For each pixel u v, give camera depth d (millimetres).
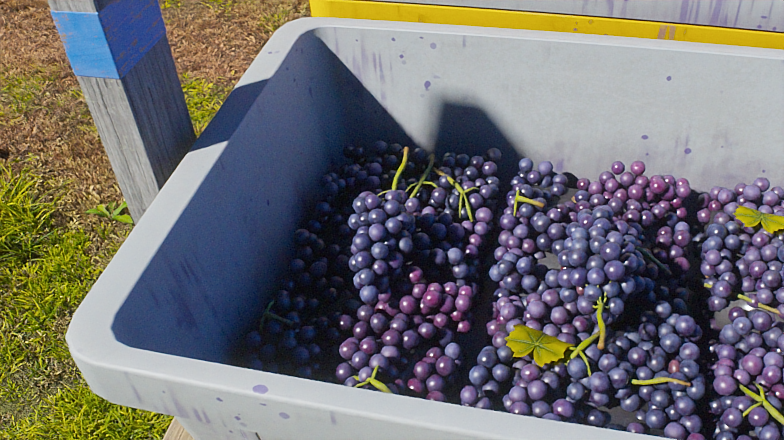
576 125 673
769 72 601
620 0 639
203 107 1981
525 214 623
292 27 675
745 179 662
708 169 666
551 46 636
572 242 524
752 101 619
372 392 381
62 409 1262
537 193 650
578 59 637
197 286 517
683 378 485
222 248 548
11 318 1455
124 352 410
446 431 364
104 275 455
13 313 1468
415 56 673
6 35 2376
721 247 589
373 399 378
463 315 568
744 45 636
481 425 363
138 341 454
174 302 490
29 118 1985
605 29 661
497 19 682
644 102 644
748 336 523
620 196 647
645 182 648
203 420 417
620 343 532
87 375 421
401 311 572
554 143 689
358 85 704
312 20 683
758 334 522
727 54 602
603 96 651
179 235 494
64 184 1762
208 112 1959
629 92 643
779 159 643
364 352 522
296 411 385
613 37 628
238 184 568
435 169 661
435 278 605
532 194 644
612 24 656
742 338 536
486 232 619
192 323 512
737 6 615
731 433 464
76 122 1963
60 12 462
